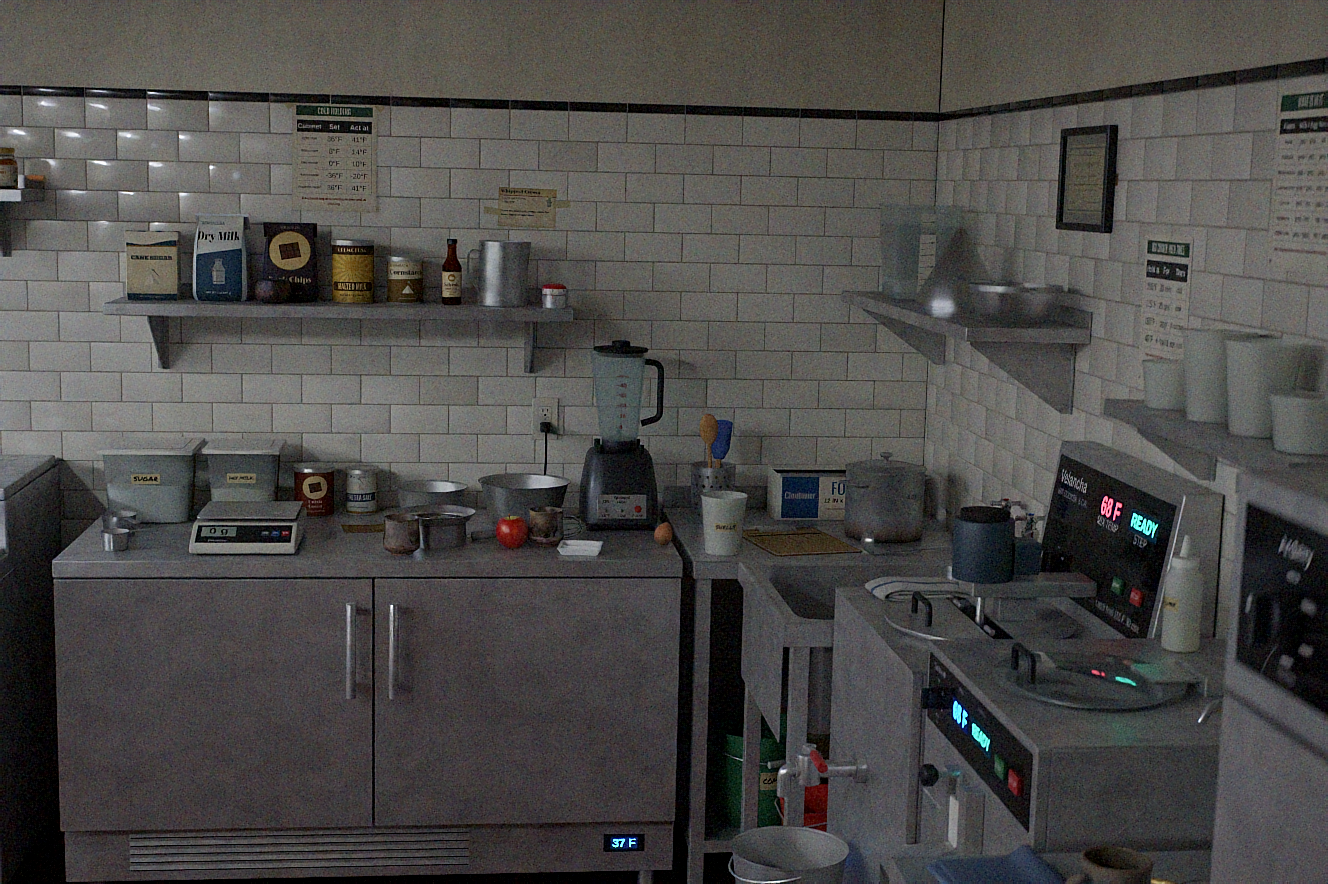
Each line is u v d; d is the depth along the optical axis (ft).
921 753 9.671
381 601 13.345
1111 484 10.651
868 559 13.769
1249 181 9.399
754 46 15.316
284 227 14.766
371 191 15.106
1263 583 3.929
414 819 13.623
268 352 15.211
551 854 13.963
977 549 10.436
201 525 13.459
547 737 13.650
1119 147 11.270
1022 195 13.226
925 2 15.430
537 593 13.474
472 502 15.606
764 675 12.470
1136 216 10.976
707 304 15.589
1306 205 8.742
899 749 9.865
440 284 15.295
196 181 14.934
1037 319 11.791
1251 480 4.002
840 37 15.390
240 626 13.249
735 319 15.637
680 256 15.499
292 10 14.830
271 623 13.273
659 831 14.038
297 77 14.914
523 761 13.656
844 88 15.459
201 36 14.776
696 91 15.315
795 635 11.644
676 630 13.643
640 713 13.707
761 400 15.771
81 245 14.902
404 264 14.726
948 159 15.260
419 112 15.062
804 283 15.661
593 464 14.670
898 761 9.886
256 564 13.195
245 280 14.660
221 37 14.796
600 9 15.120
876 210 15.639
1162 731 7.975
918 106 15.557
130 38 14.713
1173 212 10.403
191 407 15.204
